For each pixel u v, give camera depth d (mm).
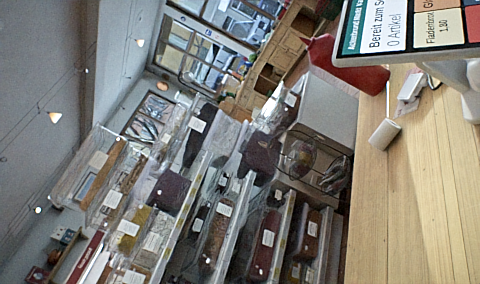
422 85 661
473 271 398
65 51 3993
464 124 517
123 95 7717
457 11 387
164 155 2357
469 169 470
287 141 2598
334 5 5364
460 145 505
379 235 583
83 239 6090
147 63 8375
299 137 2662
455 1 399
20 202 4868
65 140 5437
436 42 366
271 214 2342
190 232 2246
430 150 561
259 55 6717
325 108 2731
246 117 5372
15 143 3891
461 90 521
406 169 597
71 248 5915
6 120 3478
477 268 395
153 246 1888
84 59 4544
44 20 3280
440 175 515
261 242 2279
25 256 5623
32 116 3974
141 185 7013
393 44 389
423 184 540
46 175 5361
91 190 1915
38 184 5212
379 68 808
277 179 2385
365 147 768
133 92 8104
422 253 479
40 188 5380
